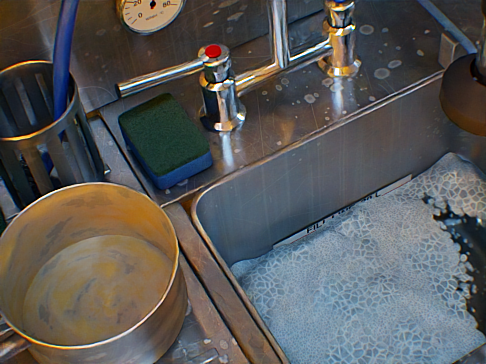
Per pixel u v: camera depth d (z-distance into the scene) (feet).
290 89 3.048
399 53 3.119
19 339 2.256
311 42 2.967
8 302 2.426
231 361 2.441
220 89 2.803
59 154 2.587
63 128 2.540
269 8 2.715
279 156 2.876
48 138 2.517
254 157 2.870
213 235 2.999
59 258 2.678
